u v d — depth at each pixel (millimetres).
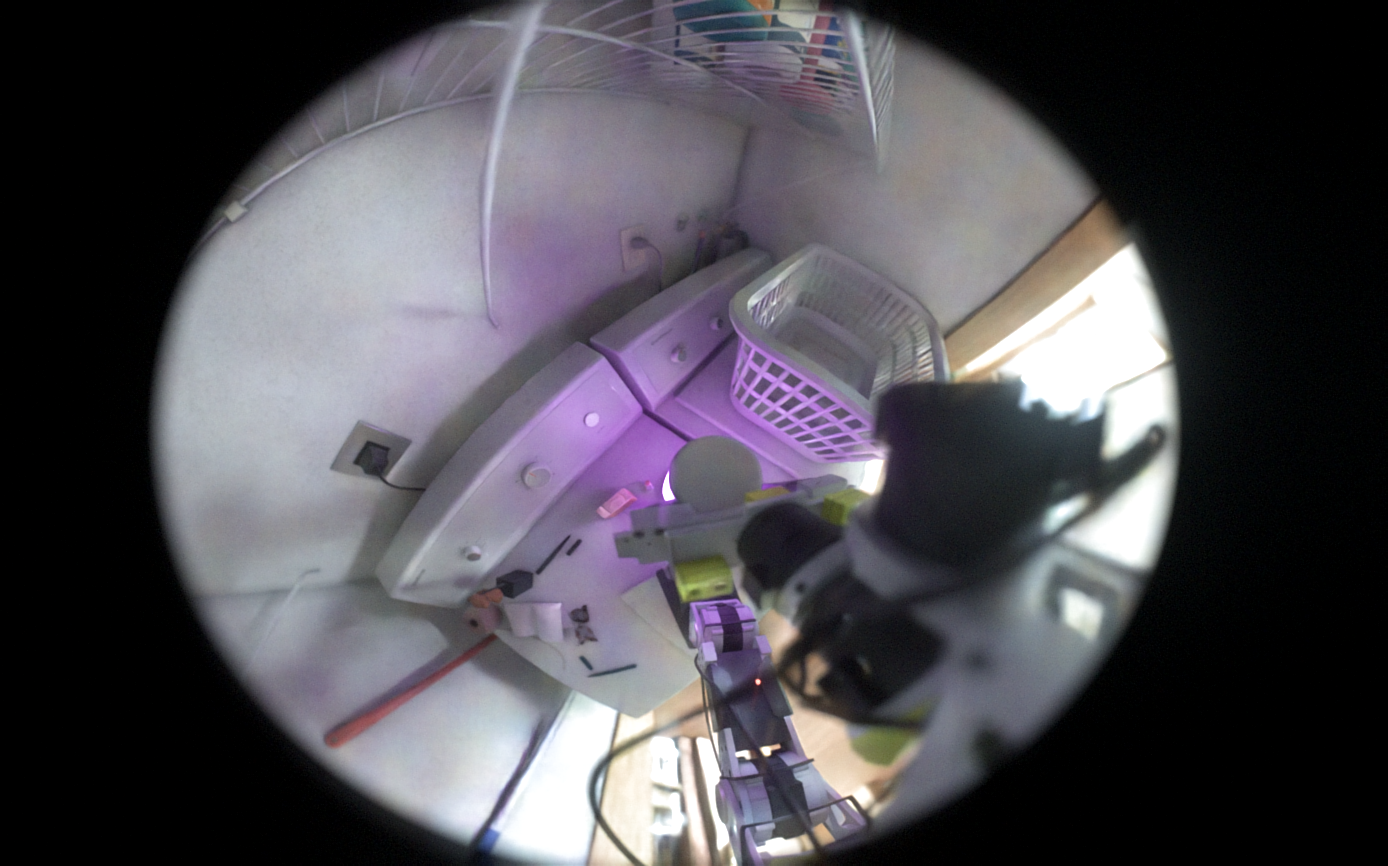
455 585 298
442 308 218
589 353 385
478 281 235
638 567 401
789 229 476
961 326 321
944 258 240
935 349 305
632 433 505
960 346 360
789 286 410
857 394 223
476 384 360
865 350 569
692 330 486
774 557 98
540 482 366
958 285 260
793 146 225
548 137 110
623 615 360
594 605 365
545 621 321
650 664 312
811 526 101
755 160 313
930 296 349
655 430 509
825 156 211
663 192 320
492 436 323
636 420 517
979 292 222
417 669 150
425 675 151
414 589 230
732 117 173
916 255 294
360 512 219
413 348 216
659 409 529
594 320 510
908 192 171
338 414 148
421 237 124
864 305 533
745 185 406
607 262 399
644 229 386
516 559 391
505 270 256
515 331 359
